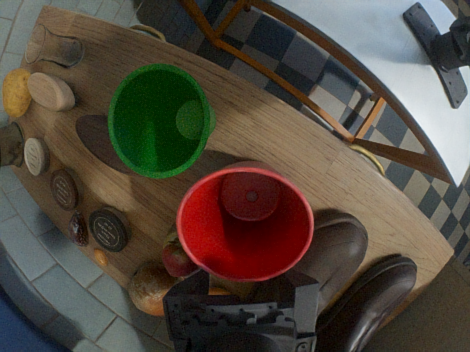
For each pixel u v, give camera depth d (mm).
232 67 977
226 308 118
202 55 1006
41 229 345
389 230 195
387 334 205
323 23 238
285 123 218
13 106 283
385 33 207
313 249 188
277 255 166
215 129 241
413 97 211
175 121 244
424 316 150
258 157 232
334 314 213
